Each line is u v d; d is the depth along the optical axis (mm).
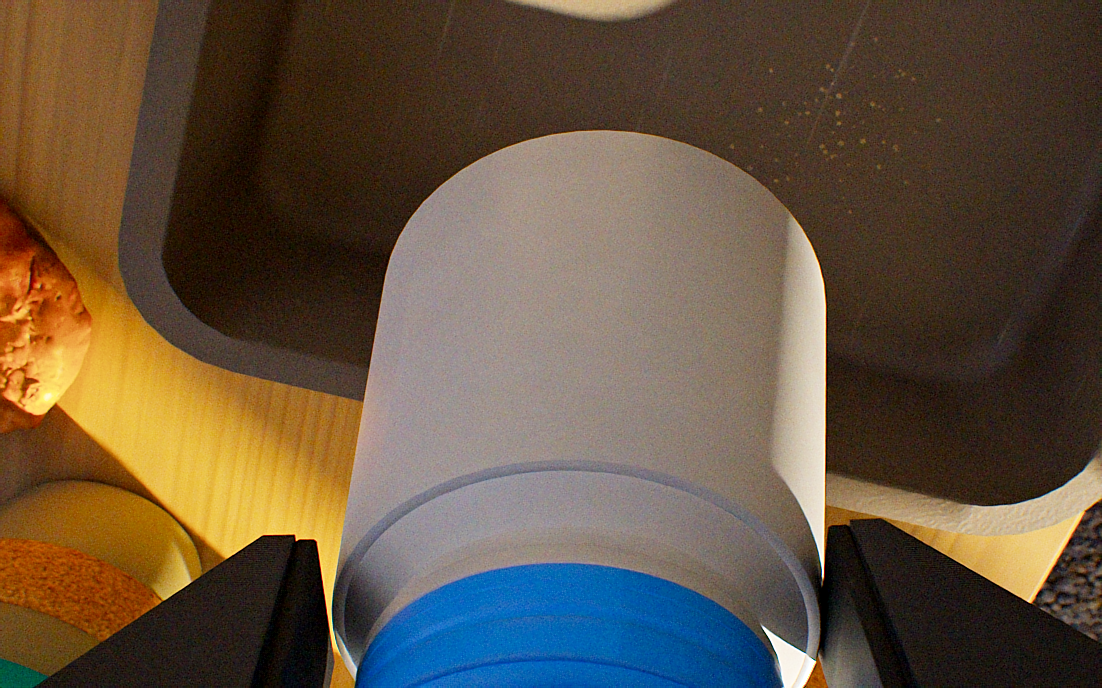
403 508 136
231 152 312
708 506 133
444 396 148
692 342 154
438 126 328
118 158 340
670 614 120
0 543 345
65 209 348
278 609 129
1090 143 321
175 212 290
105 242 353
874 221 335
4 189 346
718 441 140
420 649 119
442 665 115
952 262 339
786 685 144
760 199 196
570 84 321
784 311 175
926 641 119
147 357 370
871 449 322
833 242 338
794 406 159
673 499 133
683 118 324
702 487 133
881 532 137
